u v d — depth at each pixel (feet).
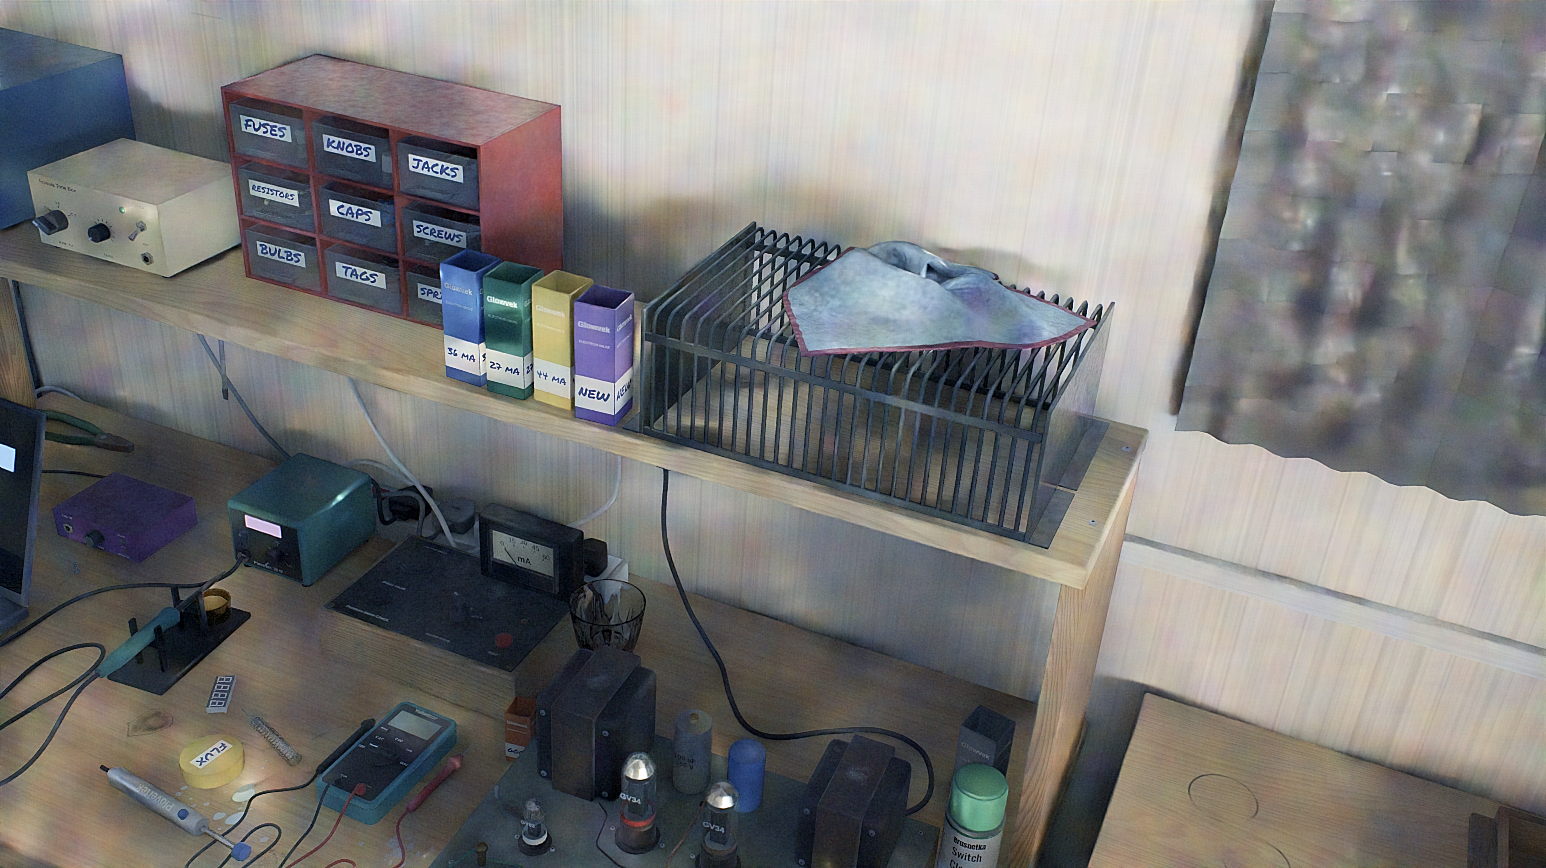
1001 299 4.227
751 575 5.753
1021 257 4.703
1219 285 4.388
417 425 6.128
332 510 5.666
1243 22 4.126
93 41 5.903
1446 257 4.137
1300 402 4.443
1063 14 4.314
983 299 4.284
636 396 4.543
